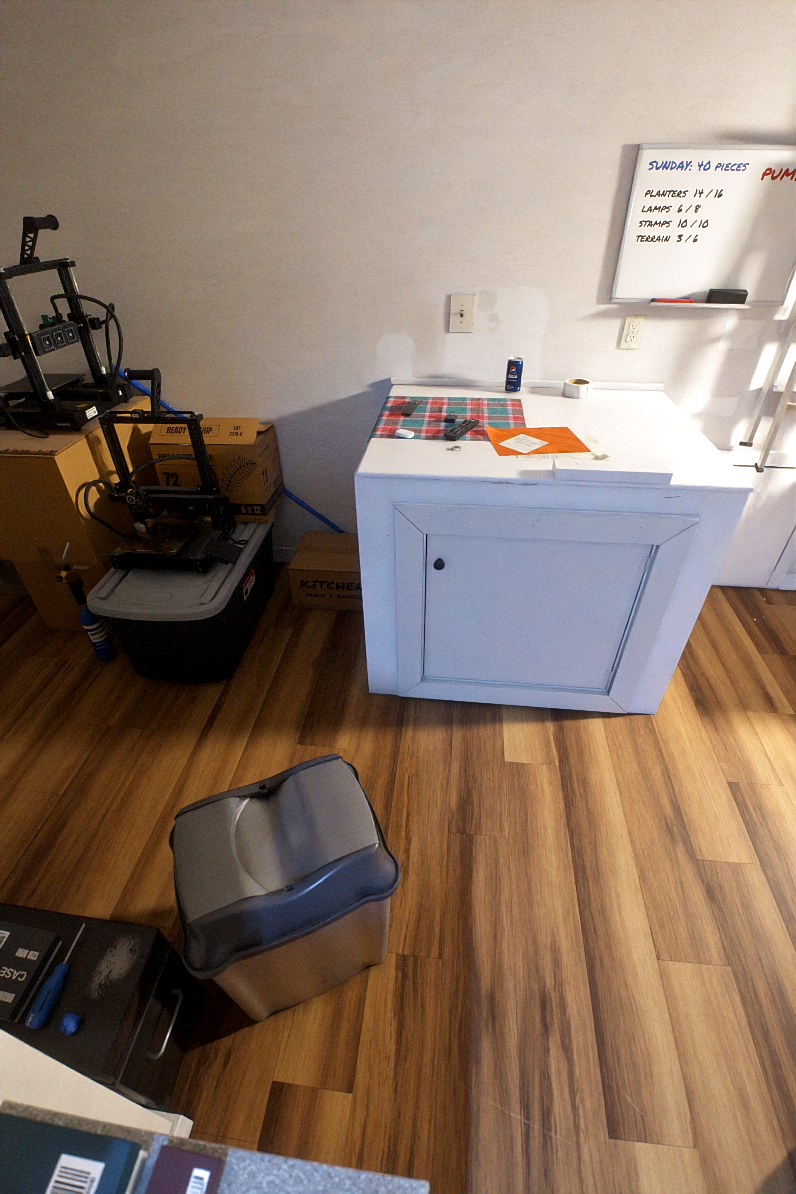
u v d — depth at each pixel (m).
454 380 2.082
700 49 1.445
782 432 2.063
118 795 1.687
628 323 1.897
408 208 1.770
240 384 2.211
